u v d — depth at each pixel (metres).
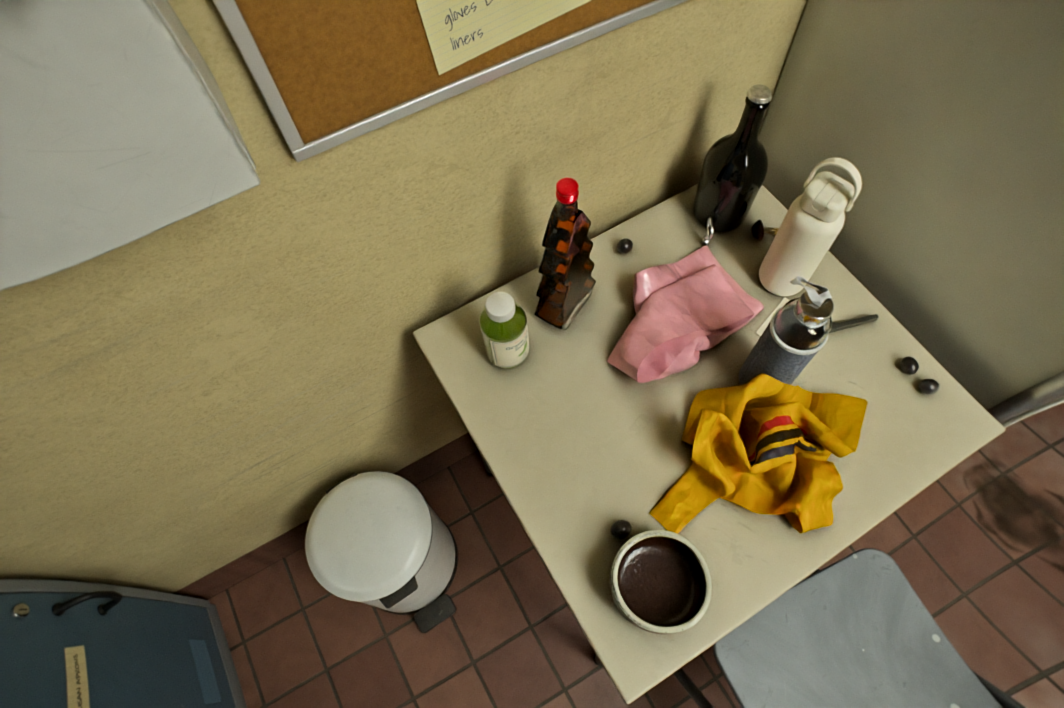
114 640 1.071
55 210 0.404
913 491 0.822
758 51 0.907
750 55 0.905
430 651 1.423
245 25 0.498
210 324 0.771
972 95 0.732
